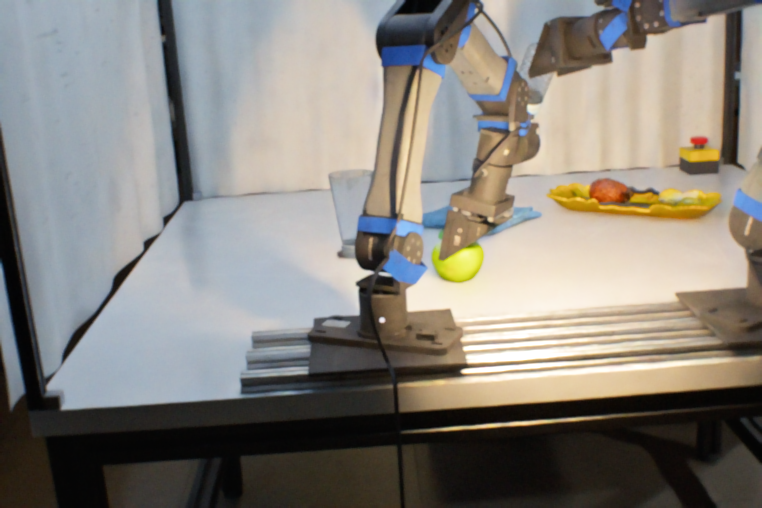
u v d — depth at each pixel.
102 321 1.368
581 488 2.246
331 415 1.091
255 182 2.168
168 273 1.586
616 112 2.152
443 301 1.361
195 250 1.718
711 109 2.140
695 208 1.665
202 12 2.052
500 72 1.303
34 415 1.078
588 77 2.126
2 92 1.099
